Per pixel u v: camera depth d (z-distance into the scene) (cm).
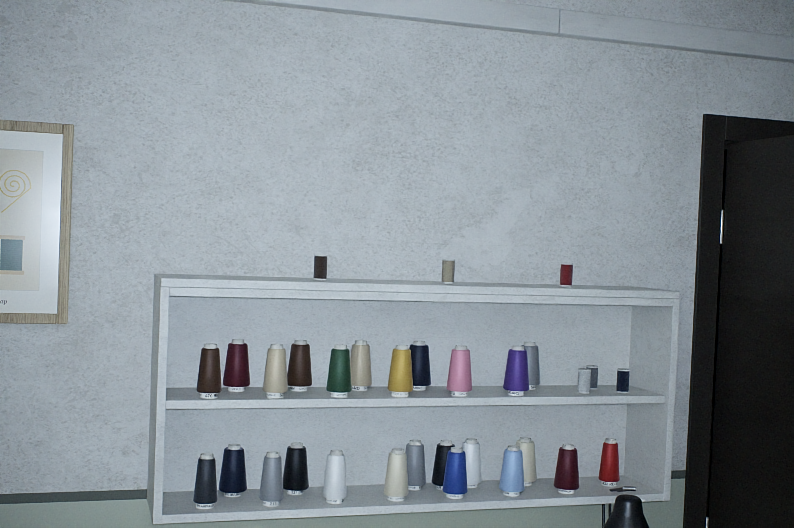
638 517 220.0
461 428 244.3
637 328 254.0
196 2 222.9
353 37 233.8
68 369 217.7
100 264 218.9
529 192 248.6
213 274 226.3
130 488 222.6
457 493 226.7
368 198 236.4
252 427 229.0
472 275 244.9
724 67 264.0
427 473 242.1
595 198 254.1
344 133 234.1
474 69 243.1
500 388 242.0
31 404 215.7
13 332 214.1
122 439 221.7
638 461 251.6
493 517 249.0
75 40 215.6
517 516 251.0
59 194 213.9
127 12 218.6
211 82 224.5
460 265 243.9
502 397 228.2
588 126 252.8
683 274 262.6
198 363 224.9
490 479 247.1
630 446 255.5
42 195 212.8
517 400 229.3
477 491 235.4
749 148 254.8
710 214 262.9
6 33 211.4
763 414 245.8
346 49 233.5
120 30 218.3
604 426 256.0
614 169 255.4
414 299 219.7
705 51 259.7
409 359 223.3
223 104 225.5
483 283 239.6
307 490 230.0
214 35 224.3
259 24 227.2
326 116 232.6
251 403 211.1
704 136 261.5
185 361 224.0
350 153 234.7
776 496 239.9
